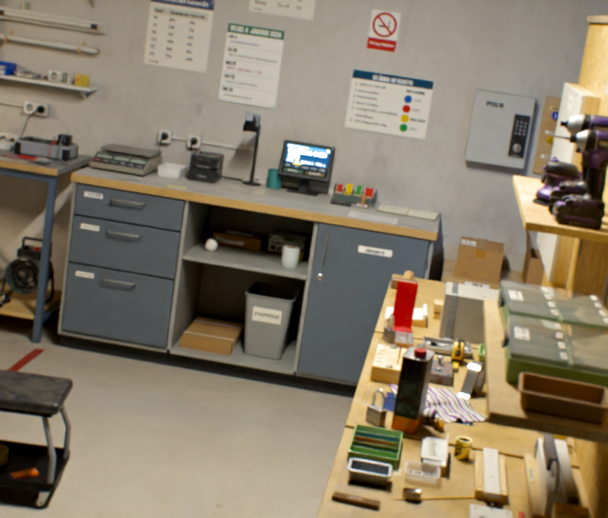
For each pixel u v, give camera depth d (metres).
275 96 6.644
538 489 2.843
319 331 6.185
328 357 6.202
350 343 6.176
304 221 6.729
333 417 5.960
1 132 6.874
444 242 6.678
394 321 4.165
